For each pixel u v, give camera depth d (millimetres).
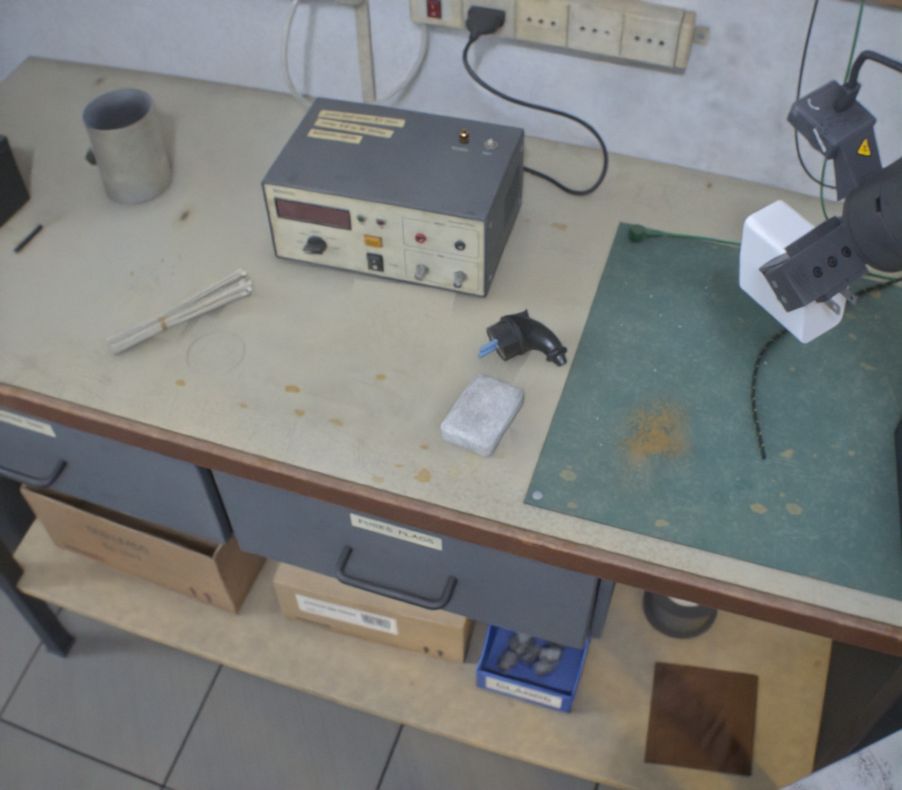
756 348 989
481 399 930
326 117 1051
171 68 1299
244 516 1040
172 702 1714
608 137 1173
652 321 1012
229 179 1164
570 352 992
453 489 897
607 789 1613
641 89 1107
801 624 829
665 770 1379
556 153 1182
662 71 1081
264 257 1081
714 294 1035
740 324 1009
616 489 891
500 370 979
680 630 1504
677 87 1090
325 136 1031
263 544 1076
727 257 1068
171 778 1631
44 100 1280
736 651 1487
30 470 1137
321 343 1004
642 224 1104
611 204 1125
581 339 999
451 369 981
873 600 821
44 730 1679
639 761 1389
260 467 917
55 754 1653
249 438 935
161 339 1012
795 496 883
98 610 1543
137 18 1249
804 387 958
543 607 982
